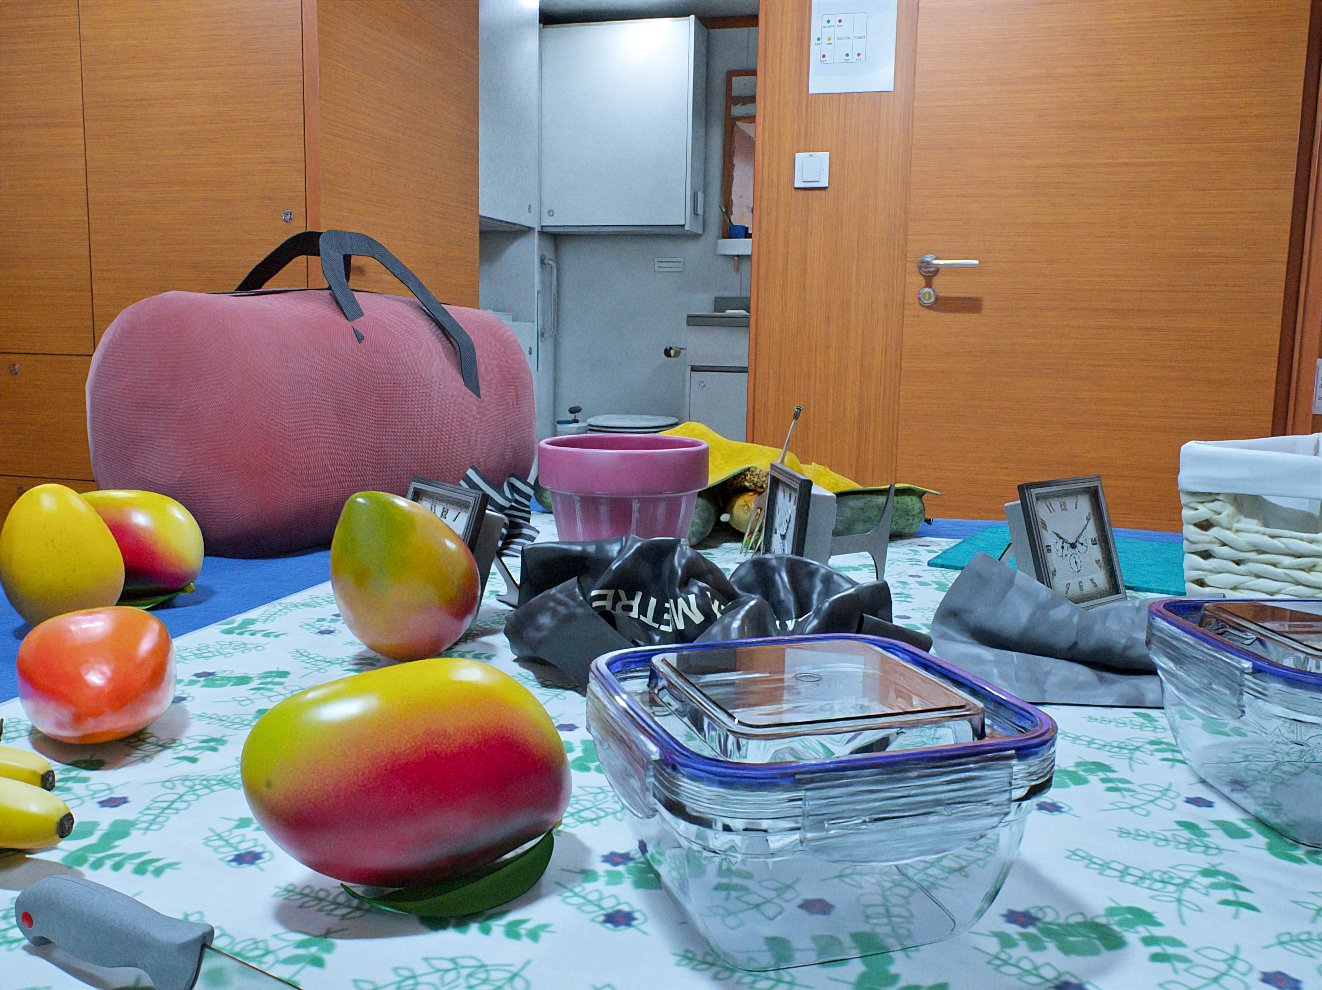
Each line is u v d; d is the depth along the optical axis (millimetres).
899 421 2858
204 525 1084
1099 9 2620
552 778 458
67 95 2840
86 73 2818
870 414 2992
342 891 454
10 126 2897
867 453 3007
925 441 2847
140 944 369
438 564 726
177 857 480
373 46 2622
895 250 2923
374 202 2665
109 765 578
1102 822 533
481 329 1400
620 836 508
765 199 2994
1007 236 2735
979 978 402
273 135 2702
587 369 4953
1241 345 2629
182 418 1076
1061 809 547
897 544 1225
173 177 2789
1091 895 463
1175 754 622
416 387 1232
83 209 2870
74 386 2945
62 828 449
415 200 2854
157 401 1088
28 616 793
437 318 1320
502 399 1396
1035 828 525
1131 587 1024
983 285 2764
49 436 2986
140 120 2793
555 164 4632
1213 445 874
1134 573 1078
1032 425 2774
